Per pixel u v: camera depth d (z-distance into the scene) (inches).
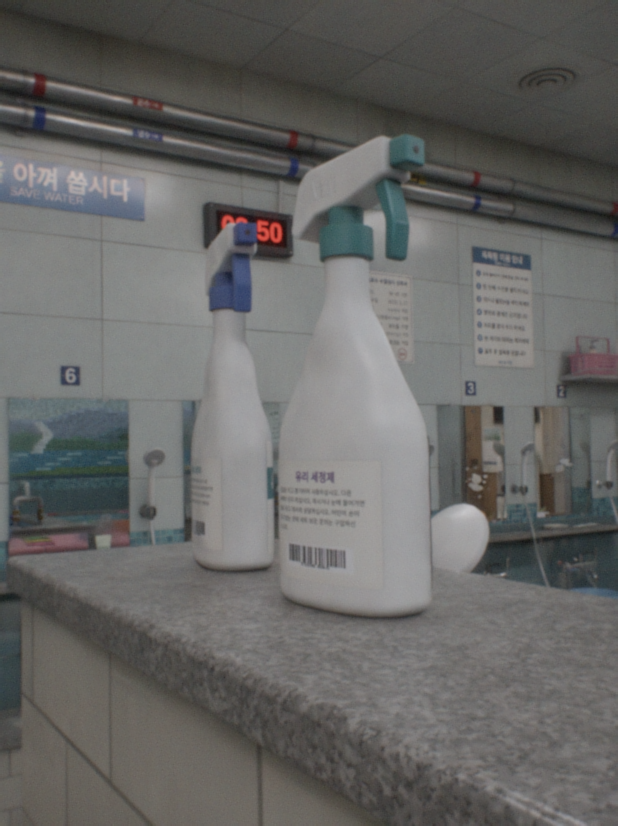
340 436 18.13
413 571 17.66
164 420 125.93
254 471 24.63
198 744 16.31
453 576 23.13
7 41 115.83
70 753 23.71
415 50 130.29
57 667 24.93
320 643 15.56
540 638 15.68
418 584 17.73
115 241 123.00
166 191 127.75
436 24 122.31
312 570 18.67
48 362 116.90
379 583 17.50
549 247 173.89
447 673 13.40
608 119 159.57
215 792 15.65
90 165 121.46
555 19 121.42
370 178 18.41
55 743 25.04
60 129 116.30
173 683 16.21
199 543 25.67
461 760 9.72
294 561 19.22
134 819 19.29
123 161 124.22
